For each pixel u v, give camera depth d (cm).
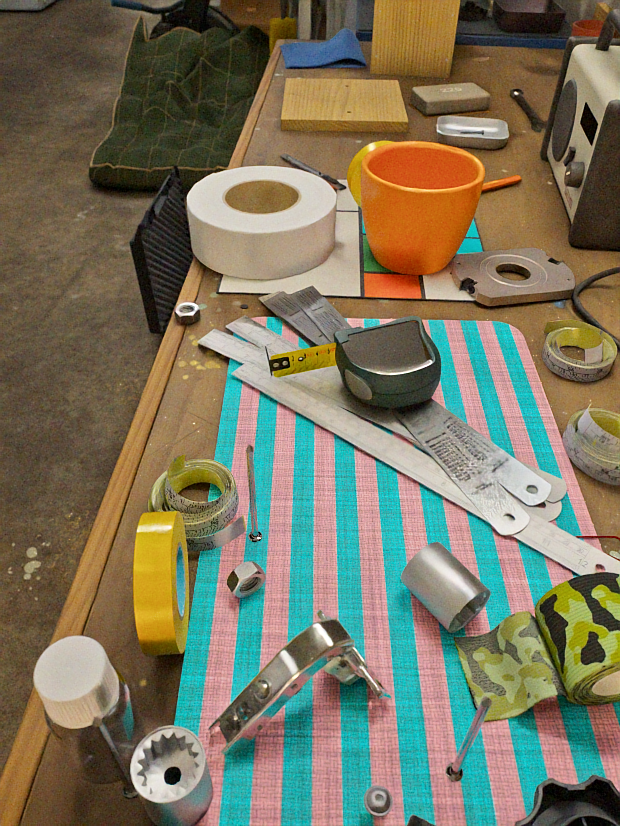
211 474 47.6
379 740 35.5
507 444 51.6
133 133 305.3
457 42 135.7
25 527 159.1
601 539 45.4
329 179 84.2
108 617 40.8
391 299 66.3
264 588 42.2
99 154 289.5
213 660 38.7
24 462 174.3
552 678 35.6
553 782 32.4
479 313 64.7
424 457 49.9
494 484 47.6
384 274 69.3
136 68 318.6
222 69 312.9
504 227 77.4
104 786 33.8
